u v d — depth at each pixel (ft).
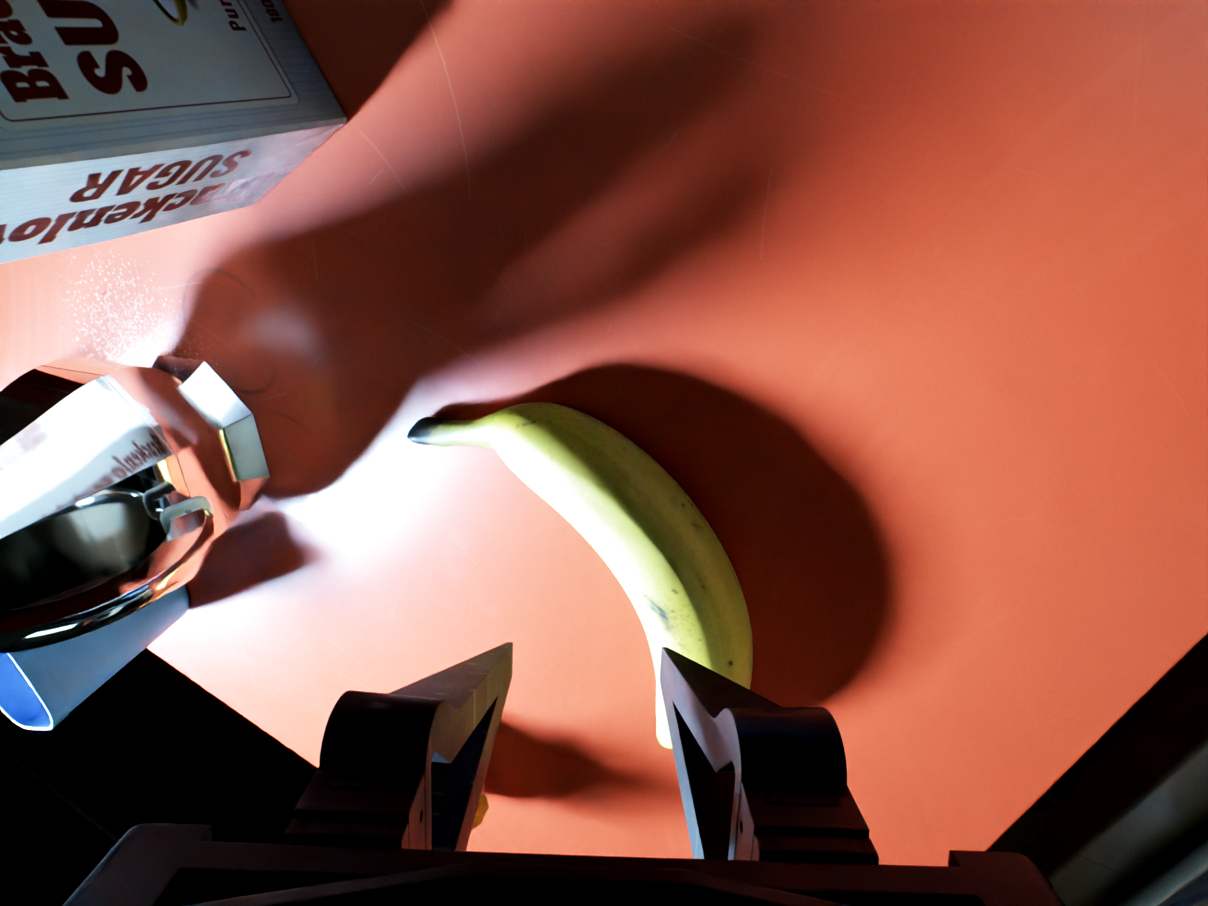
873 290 0.766
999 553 0.819
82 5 0.720
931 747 0.959
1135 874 1.171
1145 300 0.668
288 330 1.158
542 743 1.301
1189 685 1.143
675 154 0.796
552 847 1.418
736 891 0.331
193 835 0.406
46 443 1.038
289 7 0.926
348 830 0.410
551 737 1.283
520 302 0.955
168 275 1.229
